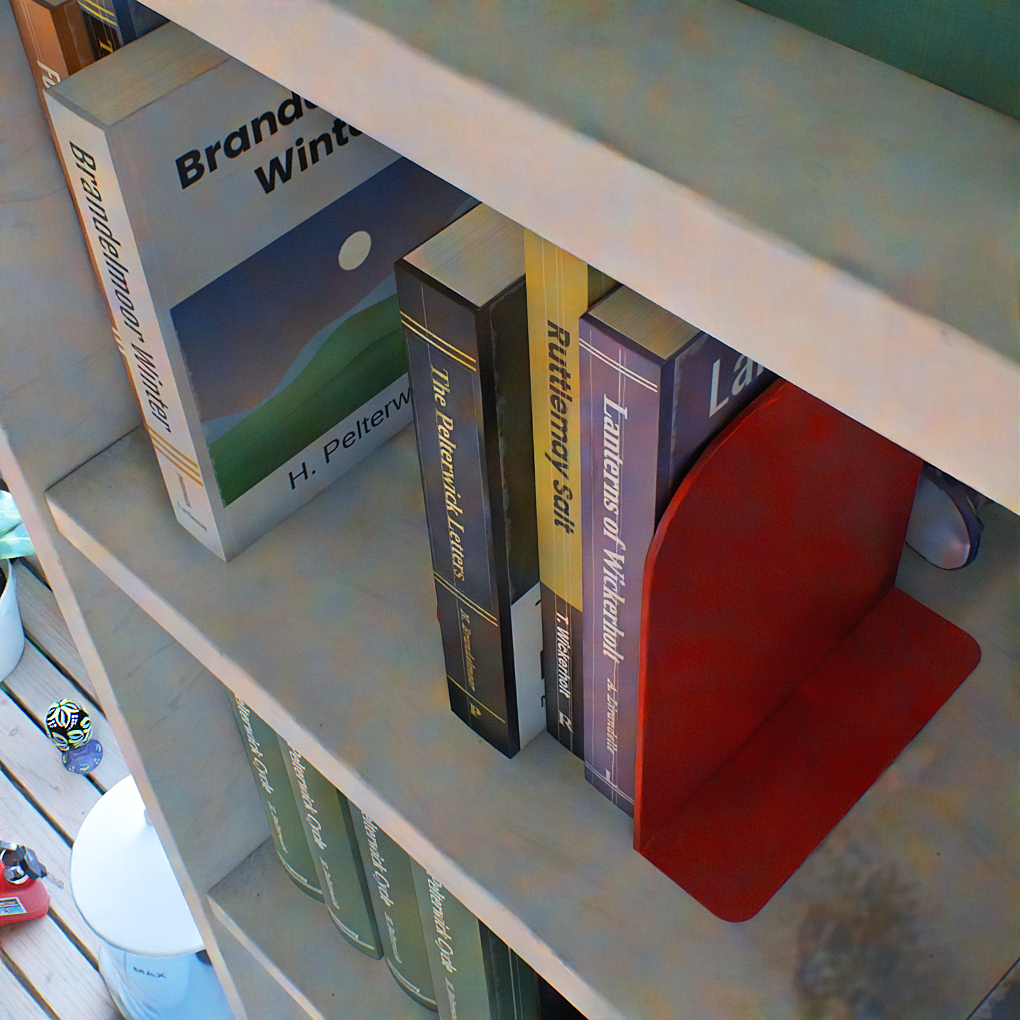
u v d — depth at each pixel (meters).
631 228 0.204
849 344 0.186
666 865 0.417
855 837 0.421
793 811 0.426
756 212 0.189
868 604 0.464
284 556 0.500
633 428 0.314
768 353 0.198
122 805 1.175
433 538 0.393
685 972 0.398
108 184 0.391
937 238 0.184
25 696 1.541
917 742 0.439
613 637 0.373
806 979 0.395
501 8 0.224
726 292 0.197
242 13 0.247
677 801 0.424
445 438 0.355
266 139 0.416
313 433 0.498
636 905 0.411
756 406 0.329
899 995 0.391
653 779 0.400
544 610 0.403
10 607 1.508
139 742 0.641
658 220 0.199
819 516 0.392
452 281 0.322
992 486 0.182
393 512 0.510
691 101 0.206
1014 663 0.455
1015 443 0.175
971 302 0.176
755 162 0.196
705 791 0.432
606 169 0.201
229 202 0.418
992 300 0.176
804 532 0.390
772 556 0.381
